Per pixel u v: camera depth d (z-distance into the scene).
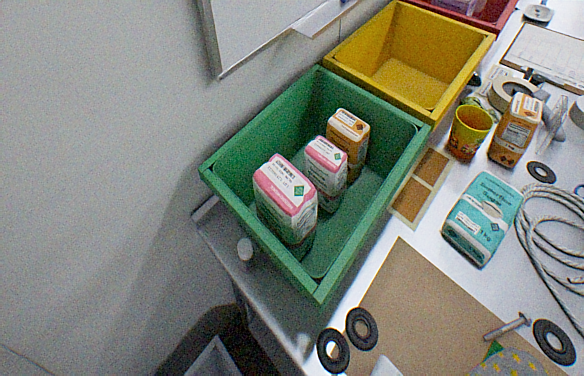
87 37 0.438
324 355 0.571
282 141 0.827
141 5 0.479
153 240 0.695
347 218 0.751
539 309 0.602
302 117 0.868
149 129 0.576
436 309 0.611
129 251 0.652
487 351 0.561
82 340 0.646
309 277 0.495
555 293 0.613
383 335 0.588
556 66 1.083
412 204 0.766
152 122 0.575
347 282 0.657
